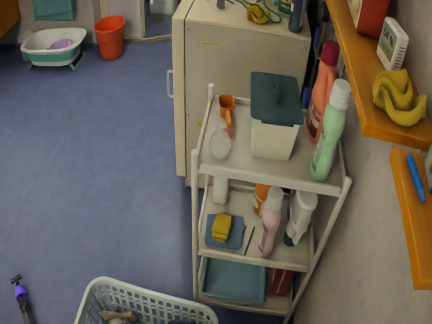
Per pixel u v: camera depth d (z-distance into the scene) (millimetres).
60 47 2723
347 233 903
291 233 1127
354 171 909
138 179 1968
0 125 2212
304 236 1217
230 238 1177
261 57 1361
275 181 887
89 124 2243
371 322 632
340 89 740
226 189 1231
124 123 2261
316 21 1691
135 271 1610
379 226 683
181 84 1507
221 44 1353
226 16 1335
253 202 1266
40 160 2015
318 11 1645
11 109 2331
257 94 901
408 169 413
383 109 487
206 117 1026
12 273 1511
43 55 2518
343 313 820
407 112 456
